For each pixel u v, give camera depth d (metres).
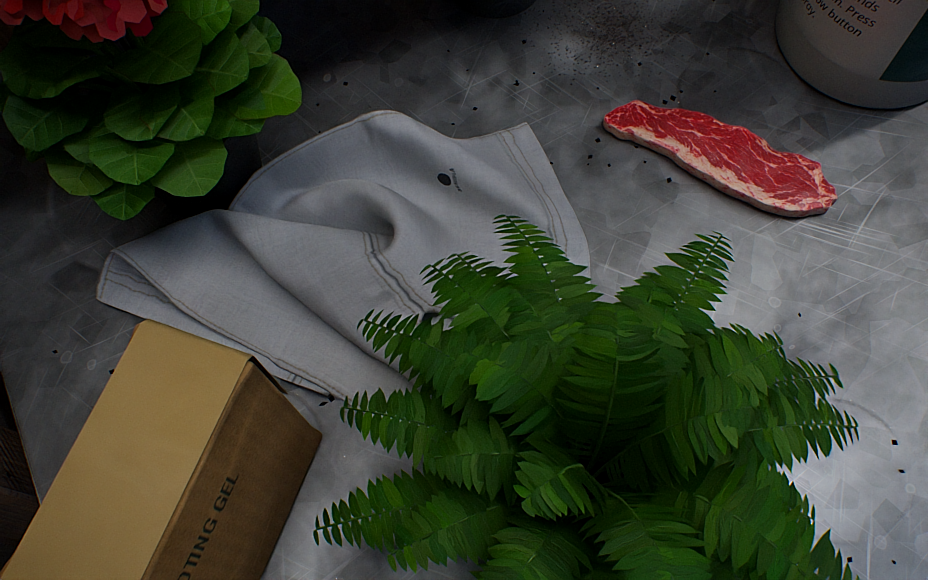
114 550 0.286
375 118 0.461
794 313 0.449
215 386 0.308
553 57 0.523
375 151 0.475
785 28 0.503
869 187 0.477
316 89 0.521
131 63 0.366
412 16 0.541
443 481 0.313
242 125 0.396
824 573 0.288
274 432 0.358
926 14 0.420
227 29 0.397
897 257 0.459
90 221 0.490
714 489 0.271
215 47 0.392
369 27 0.539
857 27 0.447
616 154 0.493
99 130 0.382
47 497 0.294
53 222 0.491
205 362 0.312
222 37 0.393
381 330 0.346
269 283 0.460
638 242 0.470
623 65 0.518
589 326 0.248
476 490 0.298
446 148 0.462
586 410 0.275
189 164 0.391
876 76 0.469
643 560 0.248
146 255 0.449
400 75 0.522
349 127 0.464
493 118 0.507
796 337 0.444
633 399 0.267
